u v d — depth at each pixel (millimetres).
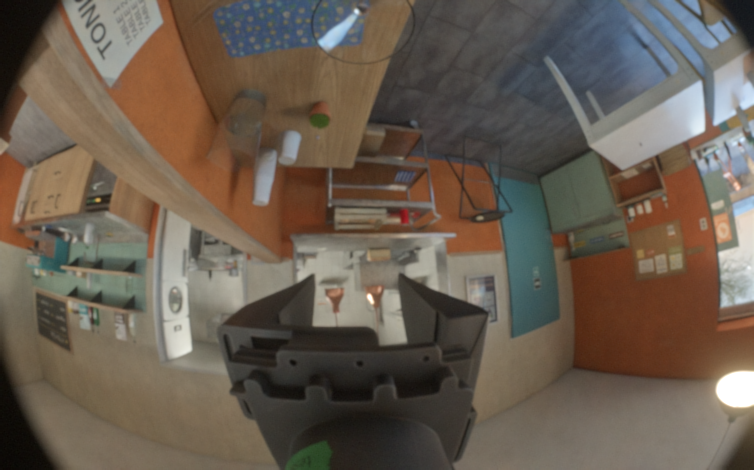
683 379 728
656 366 1188
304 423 54
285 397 53
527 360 2224
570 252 2812
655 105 450
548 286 2480
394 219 1958
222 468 942
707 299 716
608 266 2173
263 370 56
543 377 2257
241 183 768
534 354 2273
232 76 349
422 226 1952
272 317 77
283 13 243
